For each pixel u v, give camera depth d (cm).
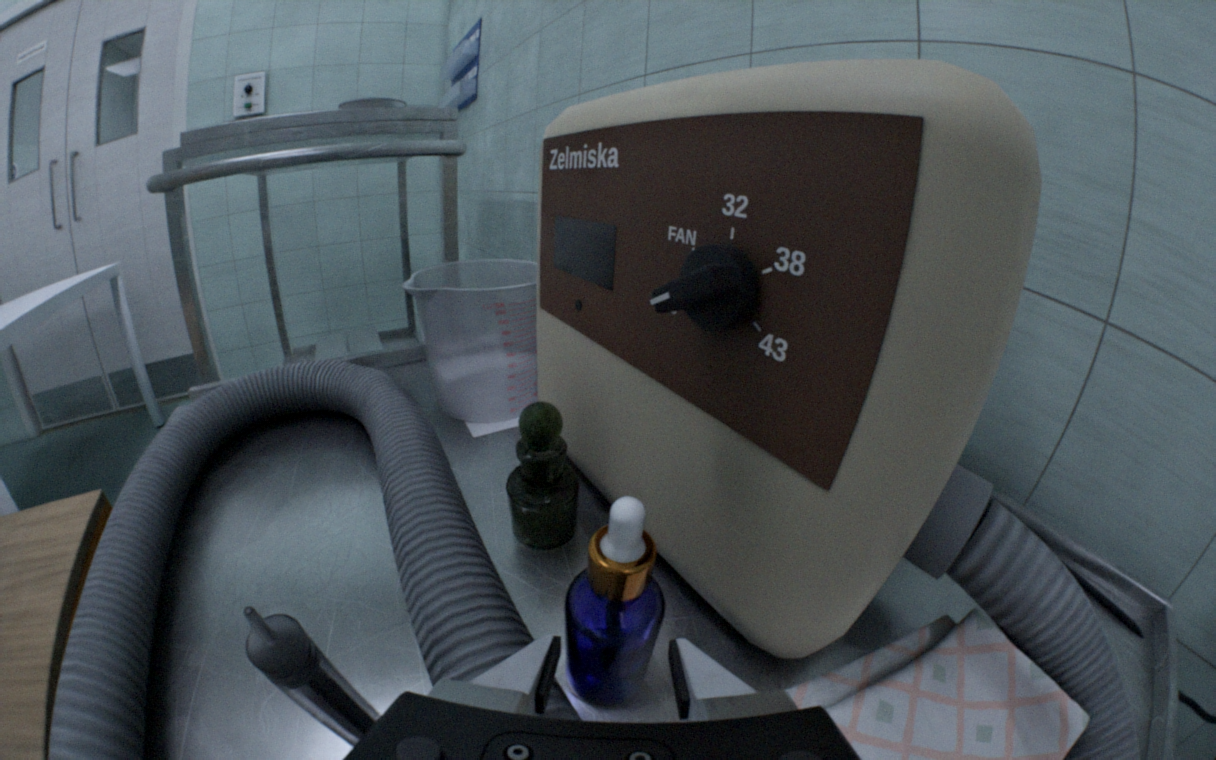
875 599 18.5
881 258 8.5
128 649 7.3
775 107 10.1
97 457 82.2
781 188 10.5
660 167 14.4
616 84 58.5
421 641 13.2
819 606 11.9
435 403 37.0
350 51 122.9
